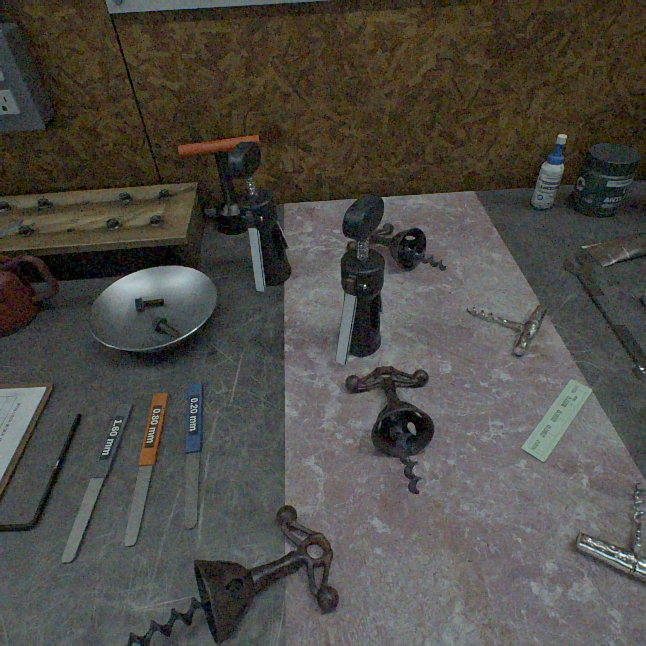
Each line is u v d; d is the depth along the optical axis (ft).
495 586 1.181
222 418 1.588
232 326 1.907
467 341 1.784
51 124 2.247
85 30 1.994
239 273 2.156
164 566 1.255
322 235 2.334
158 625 1.062
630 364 1.686
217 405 1.627
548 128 2.409
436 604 1.157
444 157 2.482
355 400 1.607
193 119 2.271
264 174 2.485
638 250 2.095
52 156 2.352
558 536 1.261
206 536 1.308
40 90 2.081
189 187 2.340
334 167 2.483
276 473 1.436
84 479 1.446
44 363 1.801
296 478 1.411
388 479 1.397
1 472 1.454
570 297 1.953
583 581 1.181
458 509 1.324
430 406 1.578
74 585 1.230
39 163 2.372
